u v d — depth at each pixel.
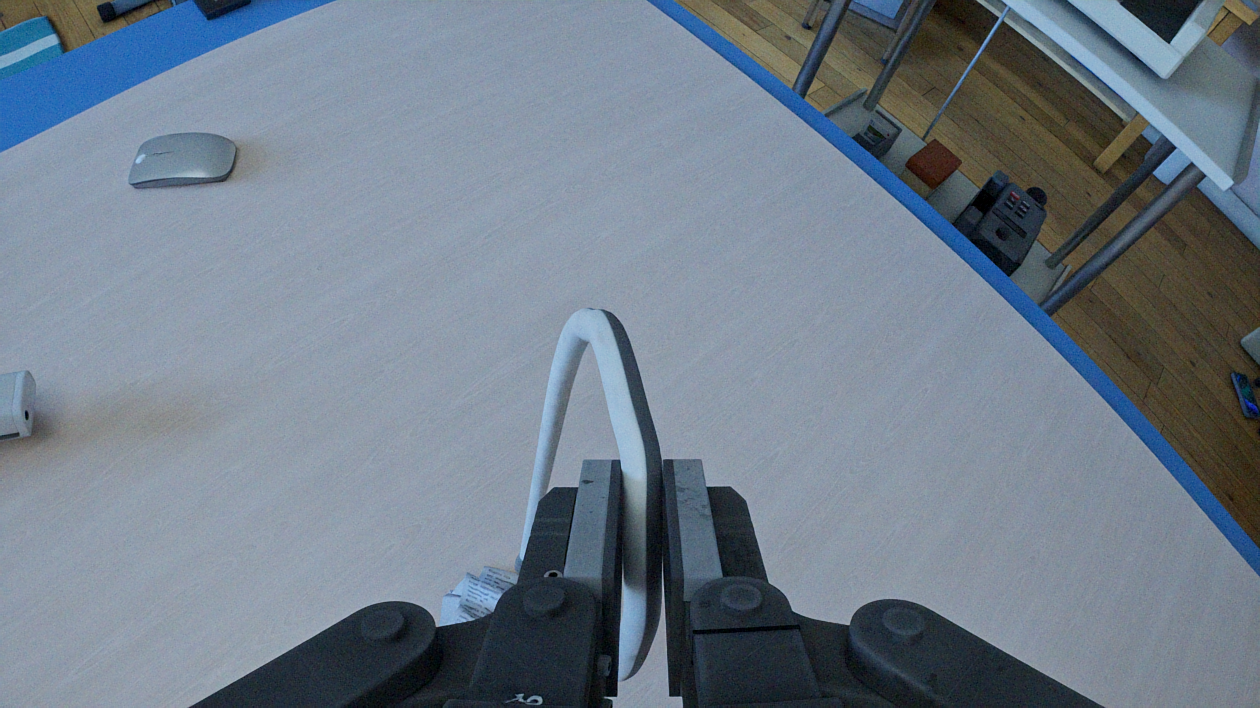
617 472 0.112
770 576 0.501
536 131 0.681
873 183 0.749
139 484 0.432
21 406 0.385
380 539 0.456
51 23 1.731
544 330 0.567
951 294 0.688
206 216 0.554
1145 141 2.696
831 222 0.701
